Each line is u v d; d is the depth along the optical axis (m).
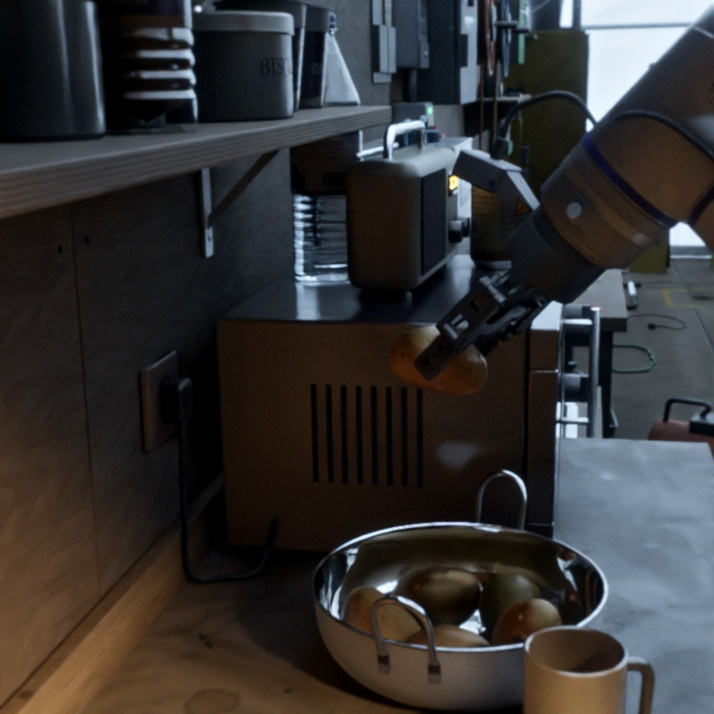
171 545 1.151
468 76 3.005
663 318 6.824
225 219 1.358
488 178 0.920
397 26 2.639
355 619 1.004
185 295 1.229
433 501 1.196
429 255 1.285
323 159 1.351
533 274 0.893
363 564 1.106
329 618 0.952
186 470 1.250
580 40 6.181
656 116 0.812
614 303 2.814
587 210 0.850
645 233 0.859
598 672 0.785
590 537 1.299
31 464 0.896
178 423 1.149
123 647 1.037
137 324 1.099
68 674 0.926
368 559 1.109
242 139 0.737
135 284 1.091
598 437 1.976
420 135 1.416
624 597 1.150
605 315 2.677
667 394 5.218
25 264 0.876
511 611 0.926
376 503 1.209
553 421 1.151
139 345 1.106
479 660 0.888
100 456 1.024
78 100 0.636
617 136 0.840
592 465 1.536
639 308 7.125
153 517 1.157
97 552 1.026
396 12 2.632
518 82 6.295
